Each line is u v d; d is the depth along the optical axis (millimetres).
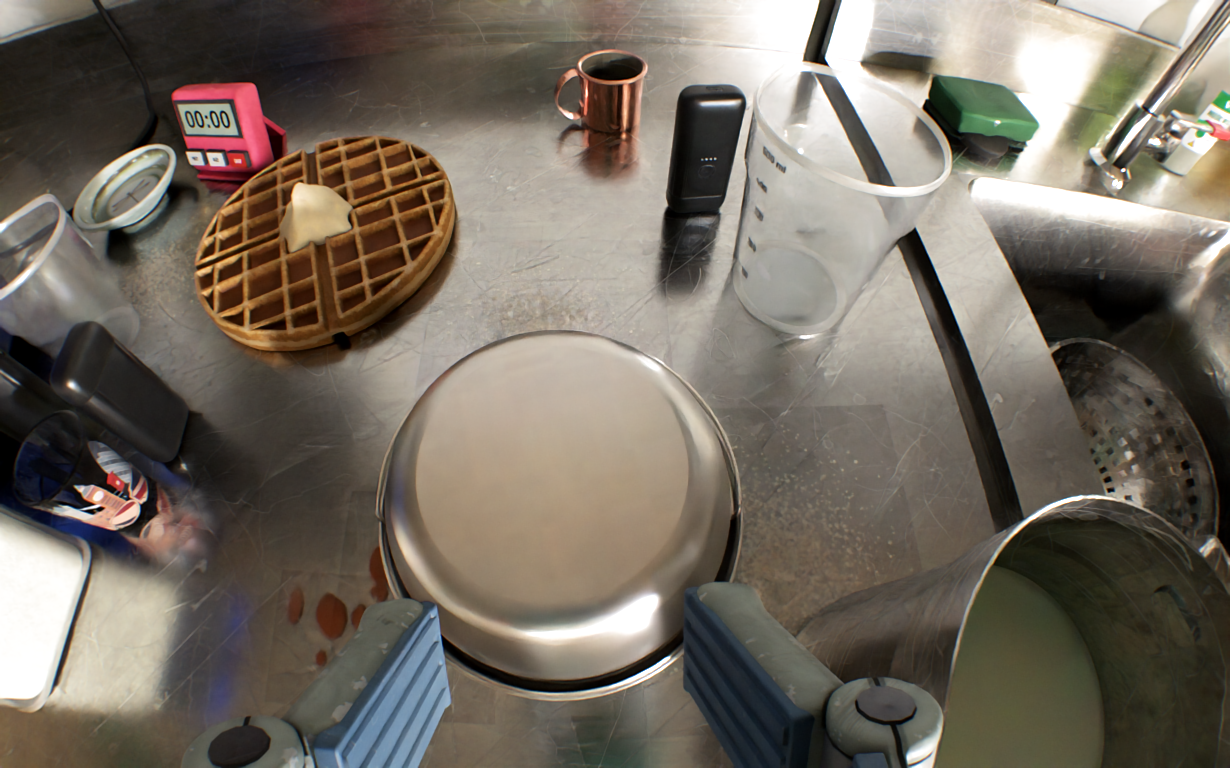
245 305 278
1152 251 454
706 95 271
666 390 197
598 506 174
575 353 203
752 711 71
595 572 164
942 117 423
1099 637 144
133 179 354
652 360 208
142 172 357
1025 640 154
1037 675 147
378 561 228
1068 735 136
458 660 188
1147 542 119
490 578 161
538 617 157
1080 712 139
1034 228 439
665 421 190
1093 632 146
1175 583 116
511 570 163
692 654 97
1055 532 137
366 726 61
